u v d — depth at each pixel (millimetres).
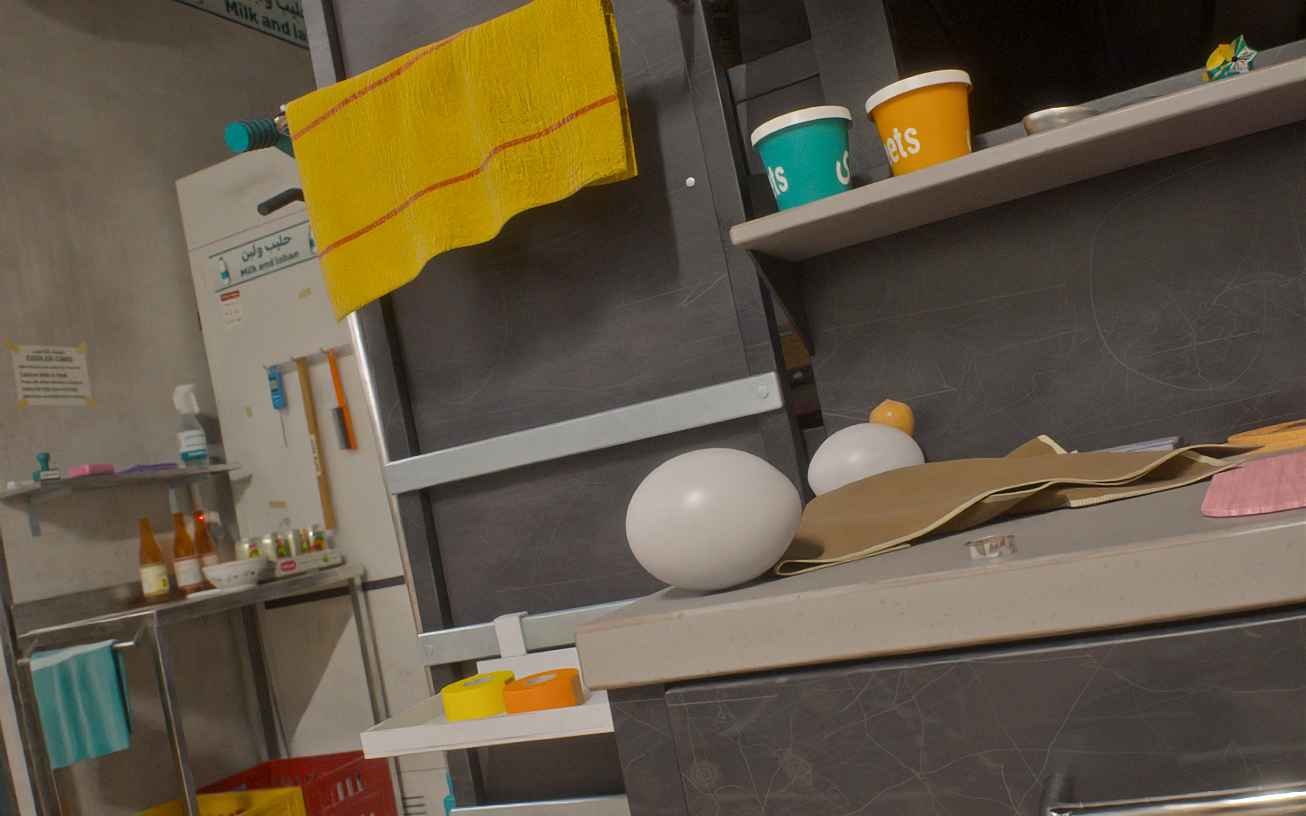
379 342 1048
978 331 834
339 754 2963
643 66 944
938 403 848
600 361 970
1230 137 754
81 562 2755
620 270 959
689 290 934
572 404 983
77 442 2816
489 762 1029
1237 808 340
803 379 6649
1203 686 378
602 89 842
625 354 960
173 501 3044
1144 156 761
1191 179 774
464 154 903
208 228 3184
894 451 730
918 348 852
